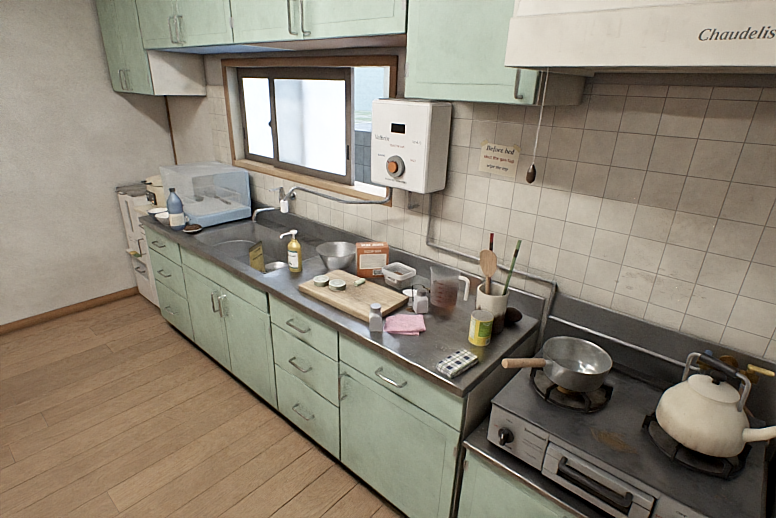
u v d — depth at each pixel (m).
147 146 3.271
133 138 3.184
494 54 1.147
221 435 2.147
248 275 1.958
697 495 0.972
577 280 1.529
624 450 1.088
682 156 1.227
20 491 1.824
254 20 1.768
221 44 1.982
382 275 1.977
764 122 1.094
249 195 2.709
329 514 1.772
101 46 2.886
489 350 1.457
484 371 1.354
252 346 2.172
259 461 2.007
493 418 1.262
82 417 2.229
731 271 1.224
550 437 1.148
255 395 2.428
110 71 2.925
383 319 1.627
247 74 2.619
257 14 1.745
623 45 0.771
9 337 2.880
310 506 1.803
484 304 1.515
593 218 1.435
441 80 1.273
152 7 2.300
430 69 1.288
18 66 2.606
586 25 0.800
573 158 1.425
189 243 2.310
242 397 2.409
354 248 2.119
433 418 1.414
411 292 1.825
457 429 1.353
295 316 1.817
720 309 1.267
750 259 1.188
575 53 0.825
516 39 0.891
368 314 1.604
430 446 1.462
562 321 1.577
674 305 1.345
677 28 0.715
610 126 1.327
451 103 1.668
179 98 3.135
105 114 3.010
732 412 1.004
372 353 1.536
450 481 1.444
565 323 1.570
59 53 2.733
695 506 0.946
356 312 1.624
